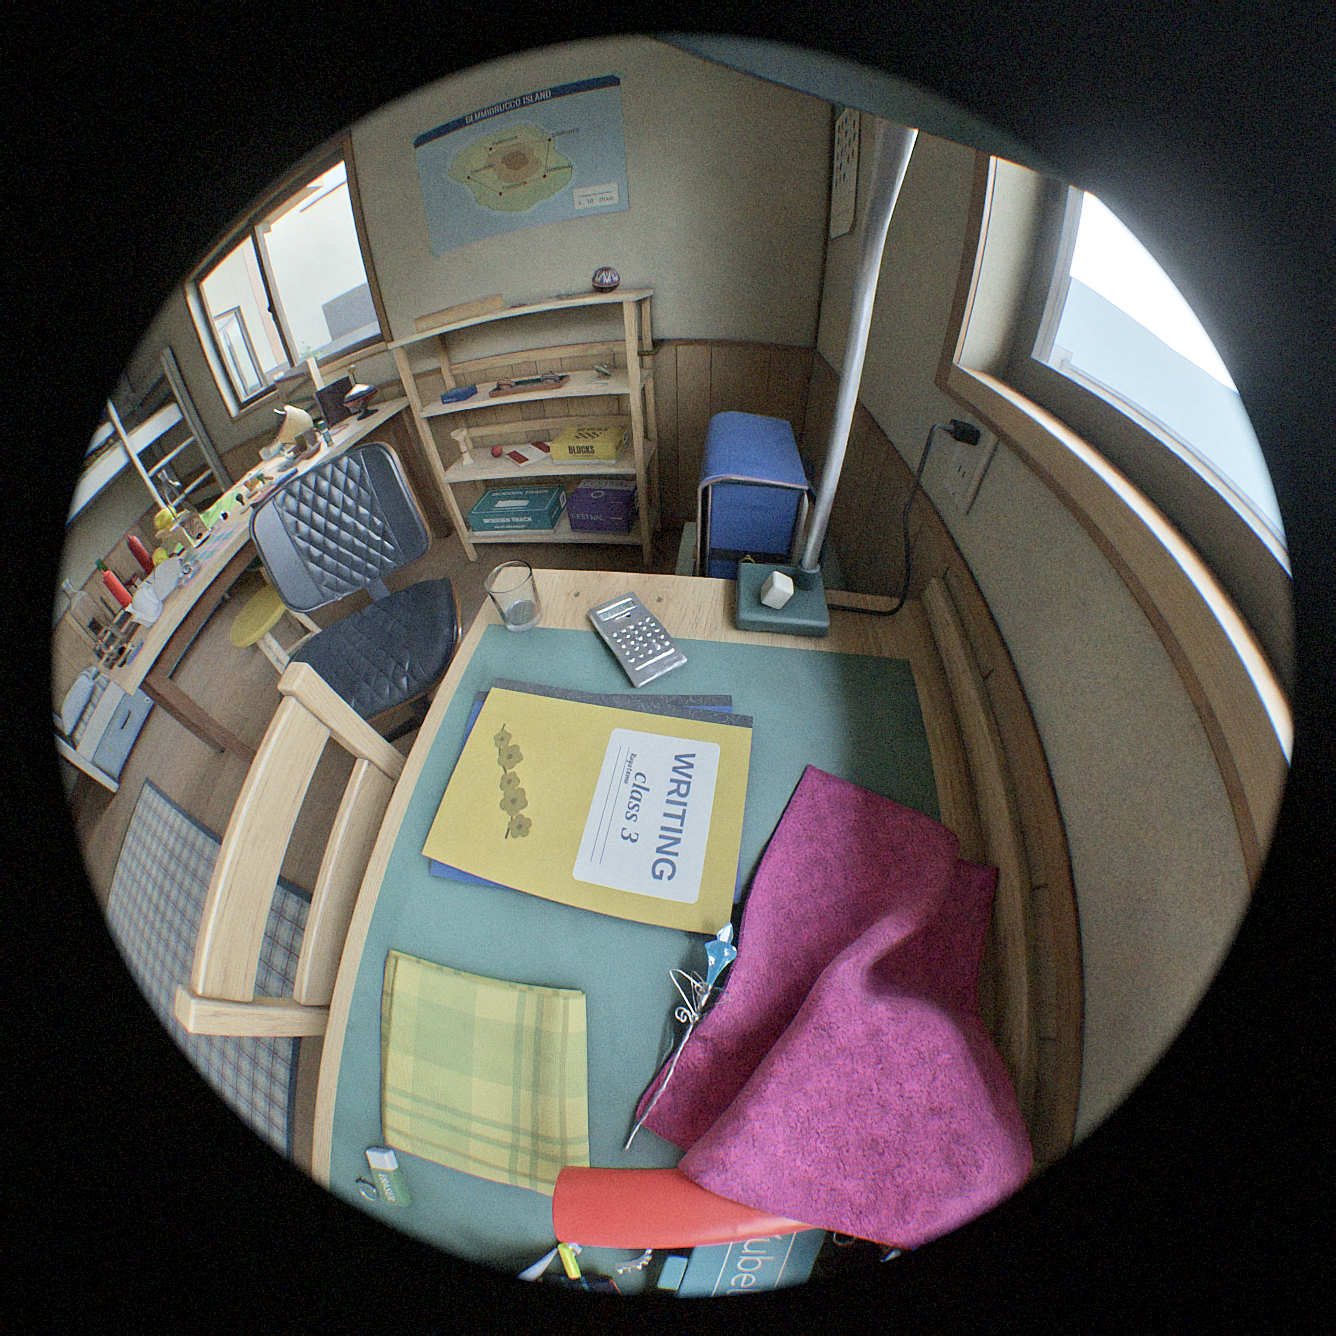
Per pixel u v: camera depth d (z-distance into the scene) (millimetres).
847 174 519
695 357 1219
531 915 277
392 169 560
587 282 1023
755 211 783
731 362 1217
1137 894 126
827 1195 91
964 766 339
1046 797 233
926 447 362
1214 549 116
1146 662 153
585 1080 195
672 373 1277
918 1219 58
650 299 1060
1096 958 138
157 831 830
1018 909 220
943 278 332
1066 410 252
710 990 224
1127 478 190
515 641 447
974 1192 57
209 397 1132
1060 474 220
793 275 938
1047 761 245
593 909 271
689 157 654
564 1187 107
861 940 214
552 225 850
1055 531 244
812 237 821
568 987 244
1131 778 156
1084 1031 117
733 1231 83
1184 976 66
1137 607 161
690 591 489
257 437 1415
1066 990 148
